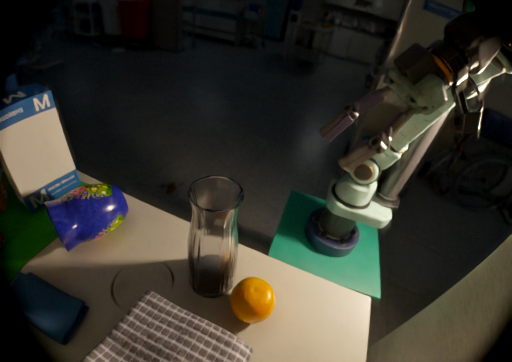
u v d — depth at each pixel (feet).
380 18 21.726
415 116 1.558
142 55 13.979
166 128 7.898
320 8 23.036
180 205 5.464
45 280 1.159
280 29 24.334
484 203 7.729
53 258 1.266
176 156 6.831
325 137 0.903
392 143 1.743
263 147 7.987
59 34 16.708
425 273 5.084
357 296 1.436
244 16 18.391
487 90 6.234
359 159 0.781
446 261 5.440
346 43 22.385
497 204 6.839
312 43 25.187
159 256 1.426
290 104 11.351
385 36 21.321
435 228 6.300
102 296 1.179
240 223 5.356
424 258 5.419
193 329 0.964
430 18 5.862
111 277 1.267
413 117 1.570
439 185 7.420
